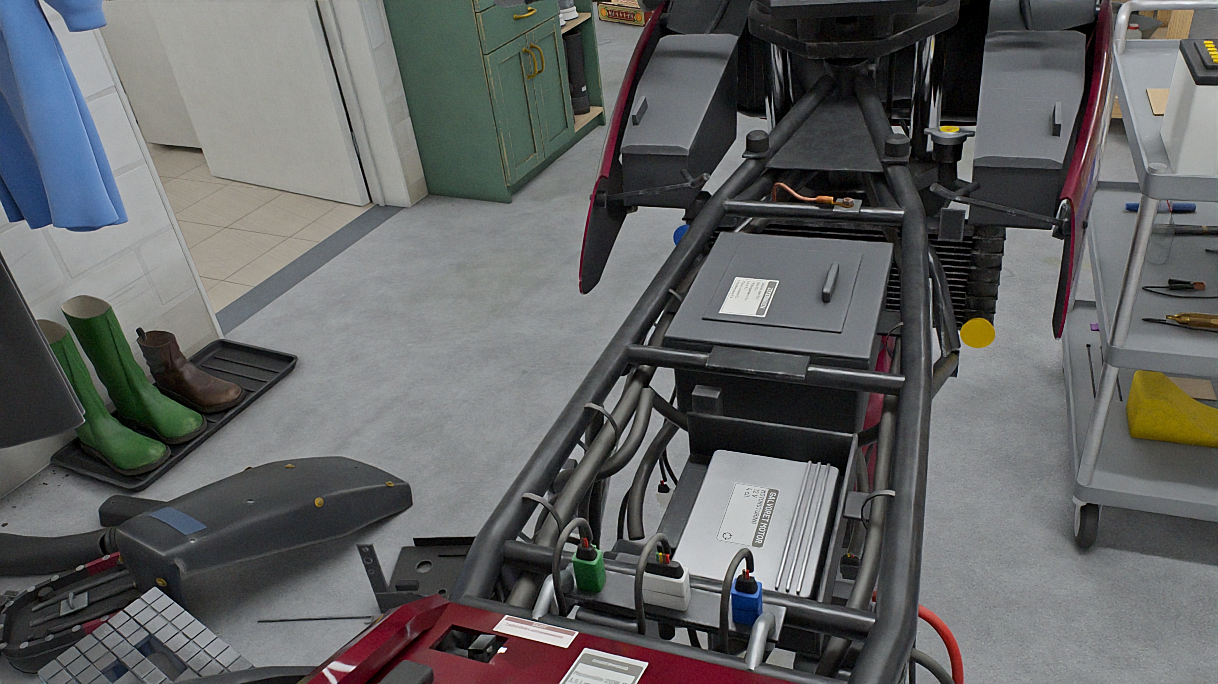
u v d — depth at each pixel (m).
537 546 0.671
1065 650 1.591
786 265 0.954
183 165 4.186
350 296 2.957
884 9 1.071
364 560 1.746
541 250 3.084
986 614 1.671
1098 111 1.035
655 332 0.945
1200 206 1.919
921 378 0.779
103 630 1.551
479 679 0.513
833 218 1.024
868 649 0.557
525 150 3.450
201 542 1.673
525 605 0.646
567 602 0.630
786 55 1.258
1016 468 1.976
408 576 1.884
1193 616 1.620
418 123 3.419
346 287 3.012
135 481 2.263
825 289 0.880
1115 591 1.682
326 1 3.126
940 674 0.617
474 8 3.048
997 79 1.114
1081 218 0.959
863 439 0.824
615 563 0.648
